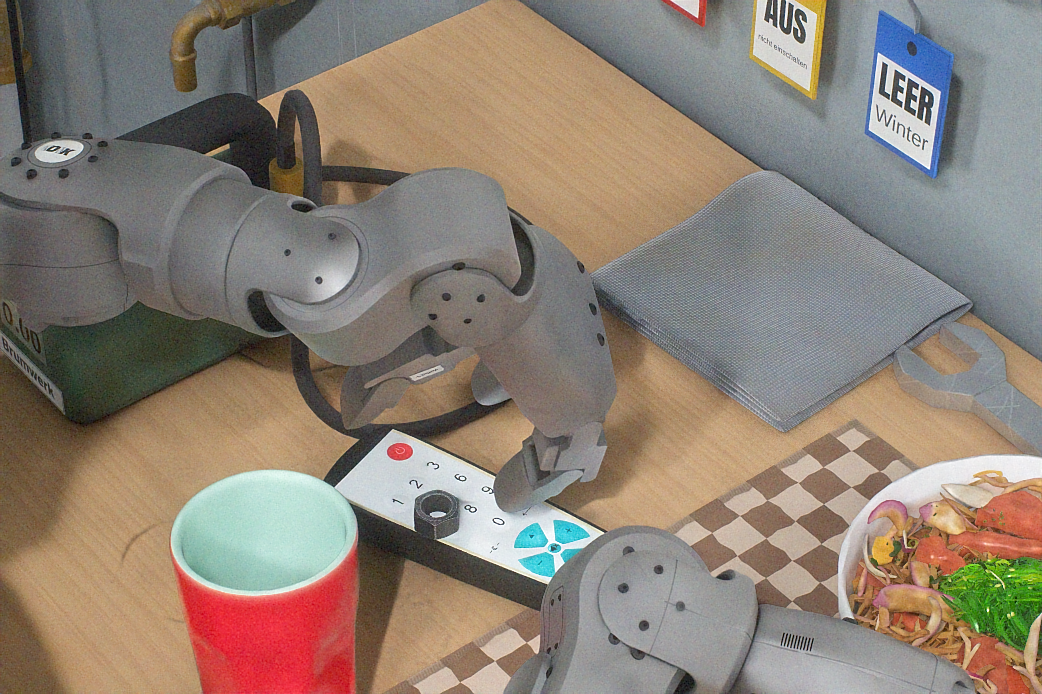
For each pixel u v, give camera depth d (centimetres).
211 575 110.5
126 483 126.0
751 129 148.0
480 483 123.1
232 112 128.0
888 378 132.4
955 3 129.6
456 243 99.2
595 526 120.9
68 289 107.3
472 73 153.3
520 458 115.9
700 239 139.3
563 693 87.5
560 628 89.9
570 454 112.4
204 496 108.4
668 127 149.3
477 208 100.3
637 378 132.3
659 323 133.8
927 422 129.9
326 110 150.3
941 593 110.2
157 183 104.8
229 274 102.6
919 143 126.4
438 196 100.2
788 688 89.6
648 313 134.4
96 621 118.9
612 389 109.7
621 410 130.4
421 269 99.4
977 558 113.0
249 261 102.1
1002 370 131.1
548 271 106.6
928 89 124.1
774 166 147.7
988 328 135.6
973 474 115.7
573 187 144.8
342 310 100.5
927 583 110.9
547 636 91.6
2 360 132.9
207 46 201.5
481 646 117.7
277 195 104.0
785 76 132.8
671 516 124.5
